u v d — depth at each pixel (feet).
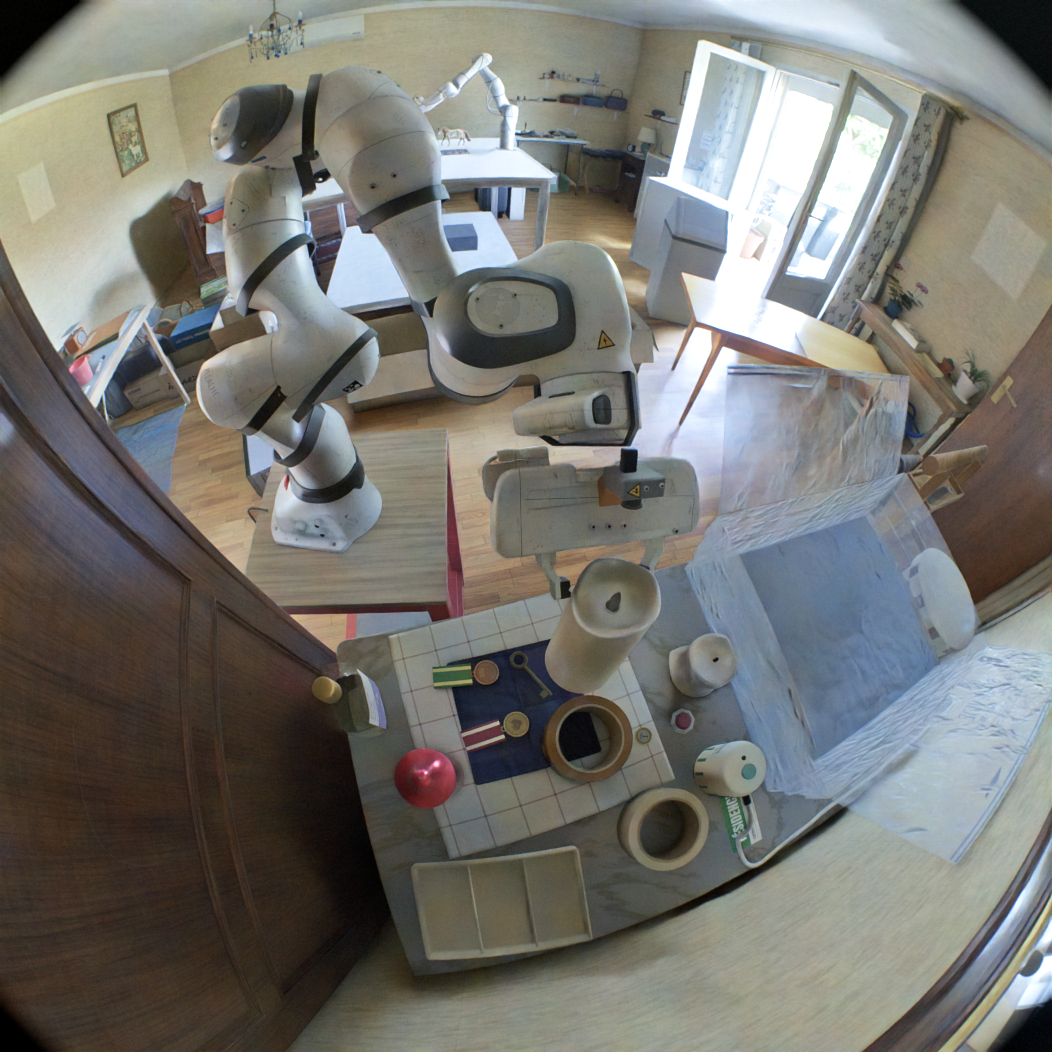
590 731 1.668
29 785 0.307
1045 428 2.712
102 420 0.746
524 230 10.397
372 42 6.580
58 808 0.357
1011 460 3.530
